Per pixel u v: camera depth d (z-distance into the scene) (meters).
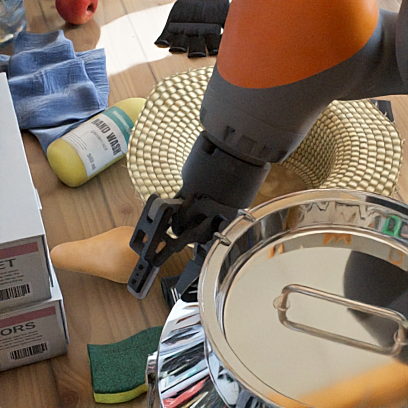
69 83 1.387
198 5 1.536
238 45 0.832
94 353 1.064
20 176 0.986
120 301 1.146
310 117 0.858
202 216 0.896
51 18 1.516
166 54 1.461
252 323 0.740
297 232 0.802
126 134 1.264
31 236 0.932
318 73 0.823
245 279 0.769
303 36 0.802
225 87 0.846
